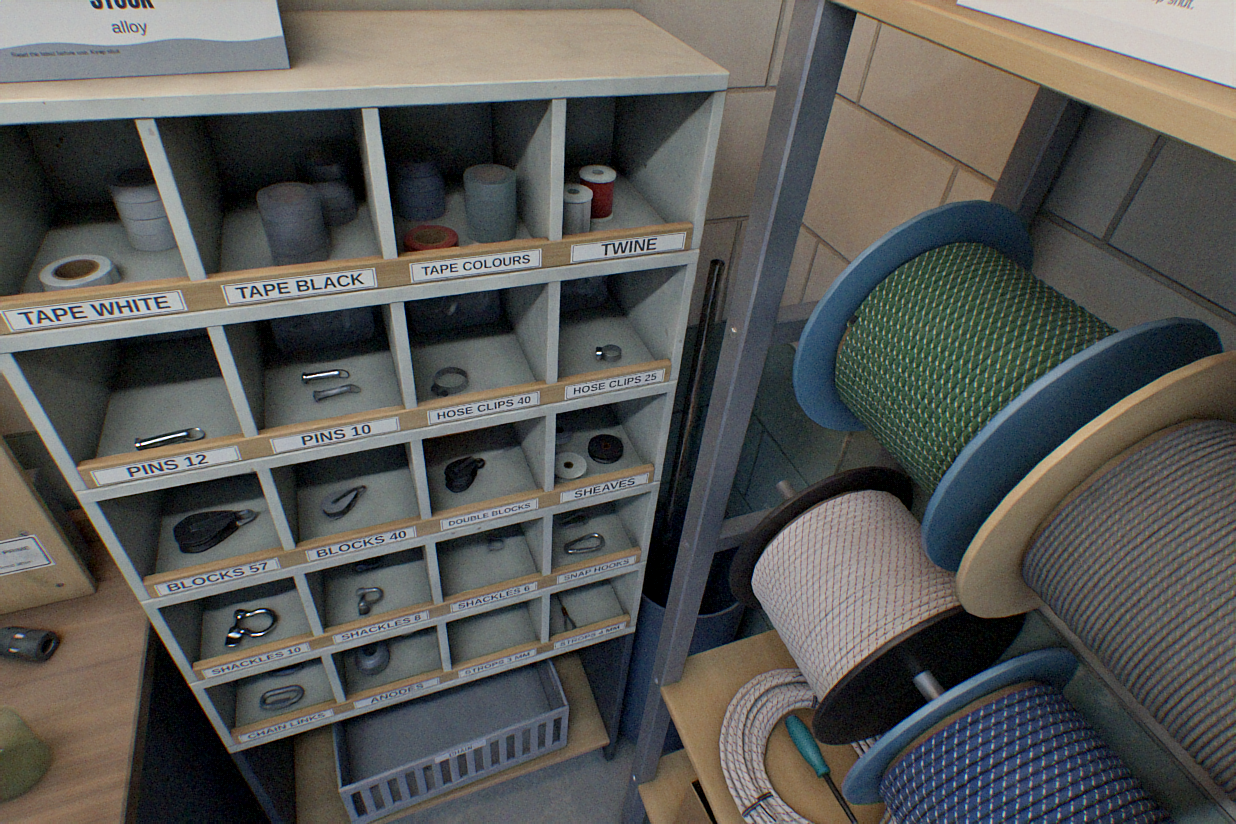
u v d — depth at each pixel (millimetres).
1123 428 508
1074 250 805
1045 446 594
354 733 1720
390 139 969
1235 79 360
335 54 720
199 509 1066
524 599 1247
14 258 733
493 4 911
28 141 820
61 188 869
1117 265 763
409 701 1789
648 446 1162
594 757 1837
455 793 1639
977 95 890
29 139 824
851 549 882
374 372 1006
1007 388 588
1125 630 505
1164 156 702
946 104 936
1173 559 483
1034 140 775
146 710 1009
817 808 1127
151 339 1024
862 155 1100
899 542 883
